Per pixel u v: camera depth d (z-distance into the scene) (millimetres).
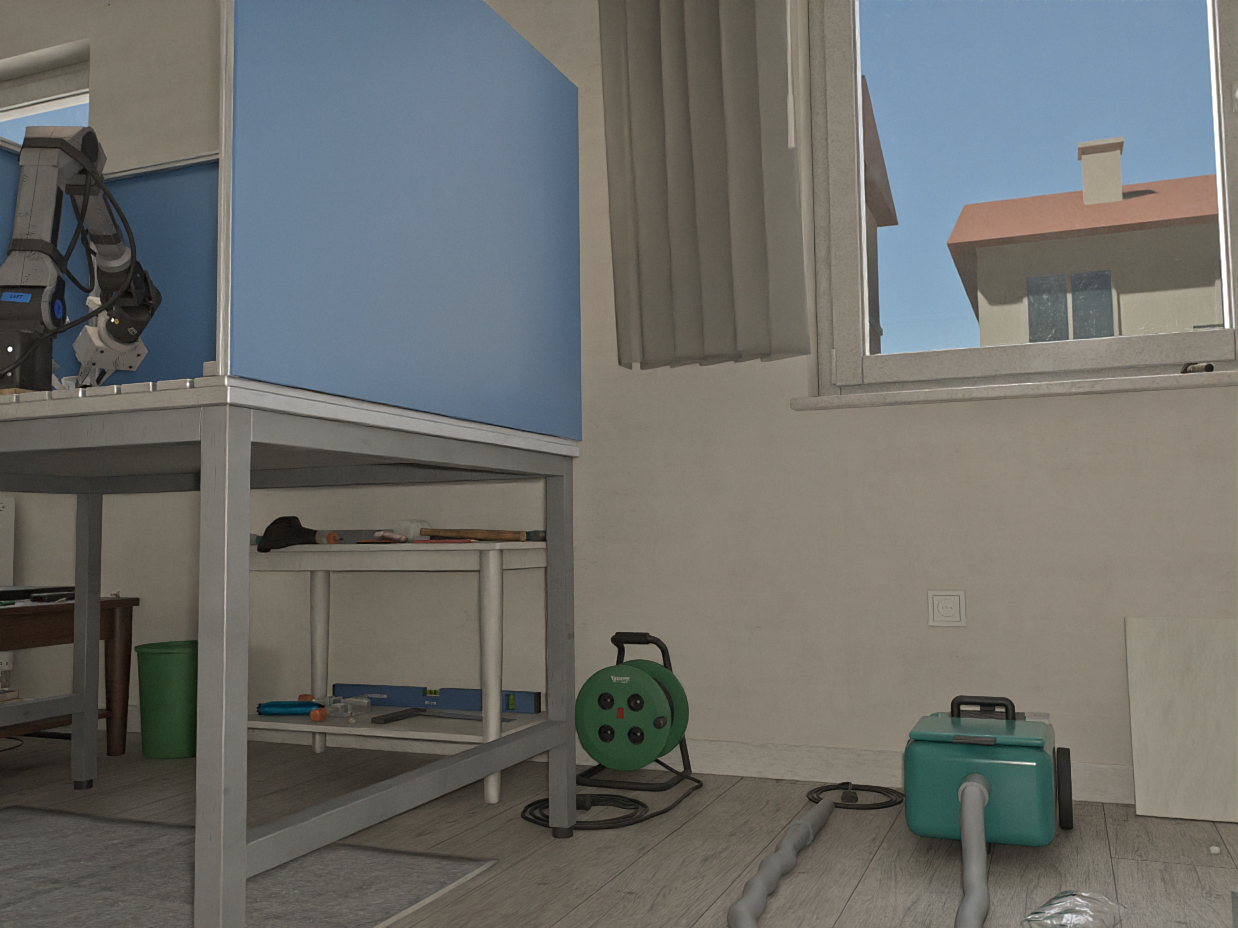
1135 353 2389
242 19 1273
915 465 2457
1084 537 2315
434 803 2332
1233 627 2181
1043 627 2334
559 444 2052
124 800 2398
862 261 2651
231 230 1249
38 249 1483
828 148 2680
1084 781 2275
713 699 2601
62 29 3583
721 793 2387
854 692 2477
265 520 3141
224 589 1232
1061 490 2338
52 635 2741
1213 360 2332
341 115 1445
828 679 2501
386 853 1950
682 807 2268
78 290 2608
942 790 1881
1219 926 1547
